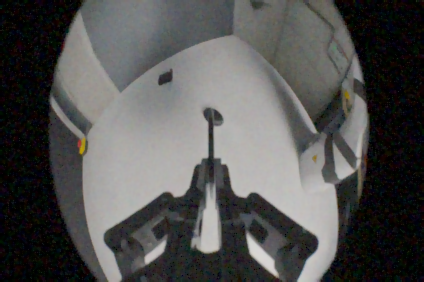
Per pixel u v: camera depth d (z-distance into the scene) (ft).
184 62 1.421
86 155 0.928
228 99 1.099
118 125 1.087
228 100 1.094
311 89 2.852
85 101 1.147
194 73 1.297
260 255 0.513
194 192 0.198
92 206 0.601
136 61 1.770
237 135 0.941
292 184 0.712
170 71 1.282
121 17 0.868
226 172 0.282
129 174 0.839
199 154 0.897
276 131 0.928
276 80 1.211
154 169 0.860
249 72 1.266
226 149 0.899
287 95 1.105
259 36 3.000
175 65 1.413
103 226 0.537
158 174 0.842
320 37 1.263
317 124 2.712
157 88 1.252
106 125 1.119
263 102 1.068
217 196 0.213
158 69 1.429
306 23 1.589
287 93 1.119
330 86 1.692
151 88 1.268
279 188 0.723
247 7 1.966
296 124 0.939
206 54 1.468
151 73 1.413
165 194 0.189
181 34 1.971
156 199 0.180
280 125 0.949
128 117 1.117
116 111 1.197
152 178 0.828
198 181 0.238
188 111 1.070
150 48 1.790
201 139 0.947
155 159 0.896
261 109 1.034
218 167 0.282
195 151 0.908
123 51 1.392
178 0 1.325
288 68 3.774
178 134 0.979
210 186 0.331
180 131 0.989
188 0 1.416
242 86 1.166
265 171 0.797
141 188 0.790
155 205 0.167
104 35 0.806
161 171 0.852
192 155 0.896
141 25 1.297
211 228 0.664
